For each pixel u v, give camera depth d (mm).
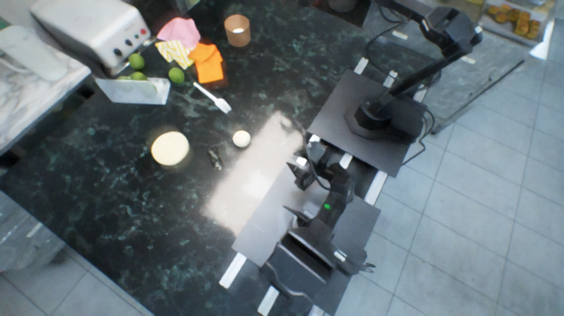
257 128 977
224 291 751
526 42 1165
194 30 1147
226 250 797
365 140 923
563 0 1426
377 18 1425
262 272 381
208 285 757
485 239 1647
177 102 1018
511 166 1859
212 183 885
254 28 1194
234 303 739
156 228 820
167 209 846
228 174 899
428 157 1876
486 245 1632
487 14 1252
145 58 1108
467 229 1670
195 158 922
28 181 875
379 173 879
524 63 1224
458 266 1578
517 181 1813
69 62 1056
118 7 1282
